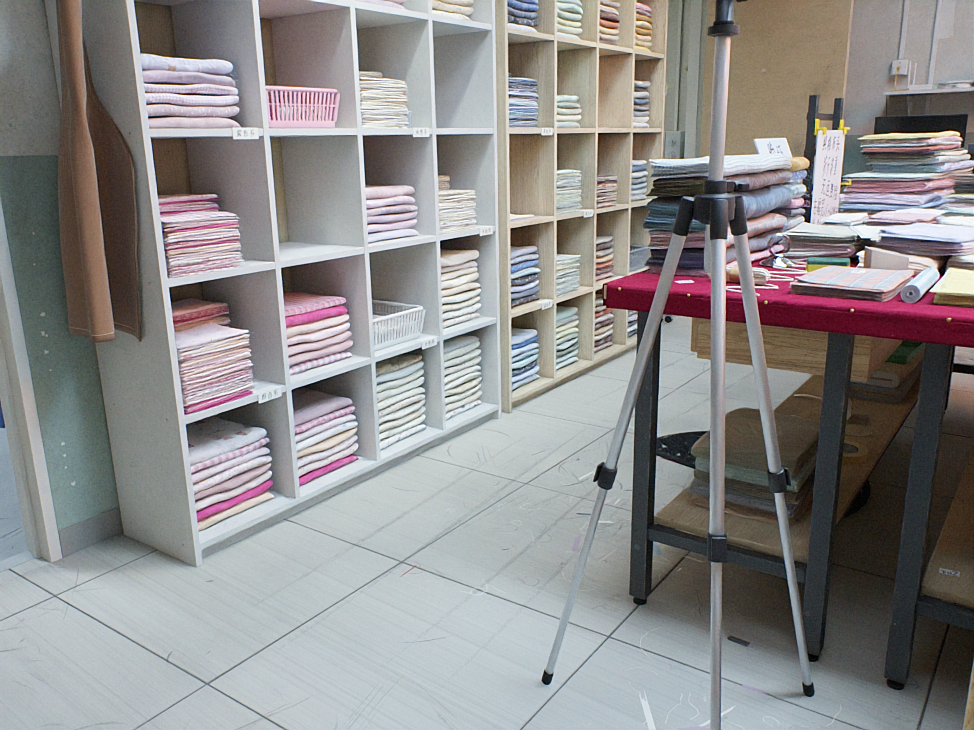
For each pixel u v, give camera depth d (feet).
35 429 6.871
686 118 17.963
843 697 5.220
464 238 10.244
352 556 7.144
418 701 5.271
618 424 4.622
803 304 4.909
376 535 7.513
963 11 15.969
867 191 8.267
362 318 8.388
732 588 6.504
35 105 6.532
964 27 16.018
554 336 11.465
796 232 6.566
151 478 7.119
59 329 6.935
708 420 10.365
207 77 6.645
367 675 5.542
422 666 5.624
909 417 10.317
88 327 6.517
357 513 7.970
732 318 5.178
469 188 10.028
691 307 5.327
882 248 5.994
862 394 8.752
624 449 9.468
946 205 7.820
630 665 5.583
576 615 6.182
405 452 9.111
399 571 6.883
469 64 9.628
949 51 16.248
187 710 5.233
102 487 7.453
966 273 5.195
